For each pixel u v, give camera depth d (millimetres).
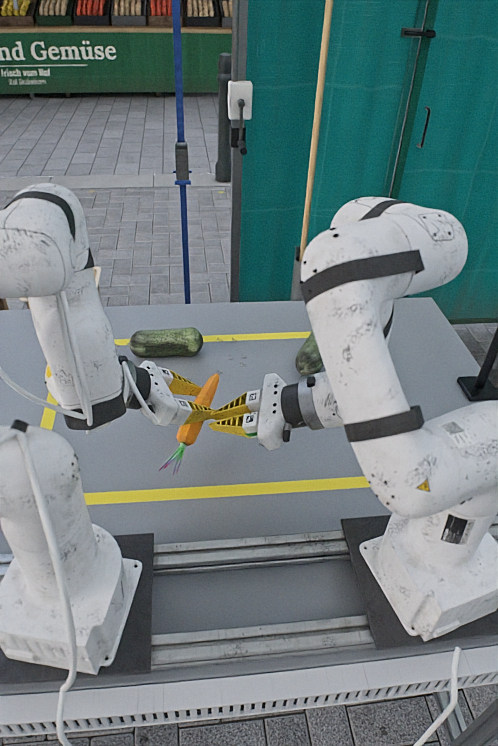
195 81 6298
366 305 444
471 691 1388
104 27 5854
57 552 418
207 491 798
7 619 527
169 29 5914
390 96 1947
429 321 1179
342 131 2017
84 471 819
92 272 604
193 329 1031
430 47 1850
